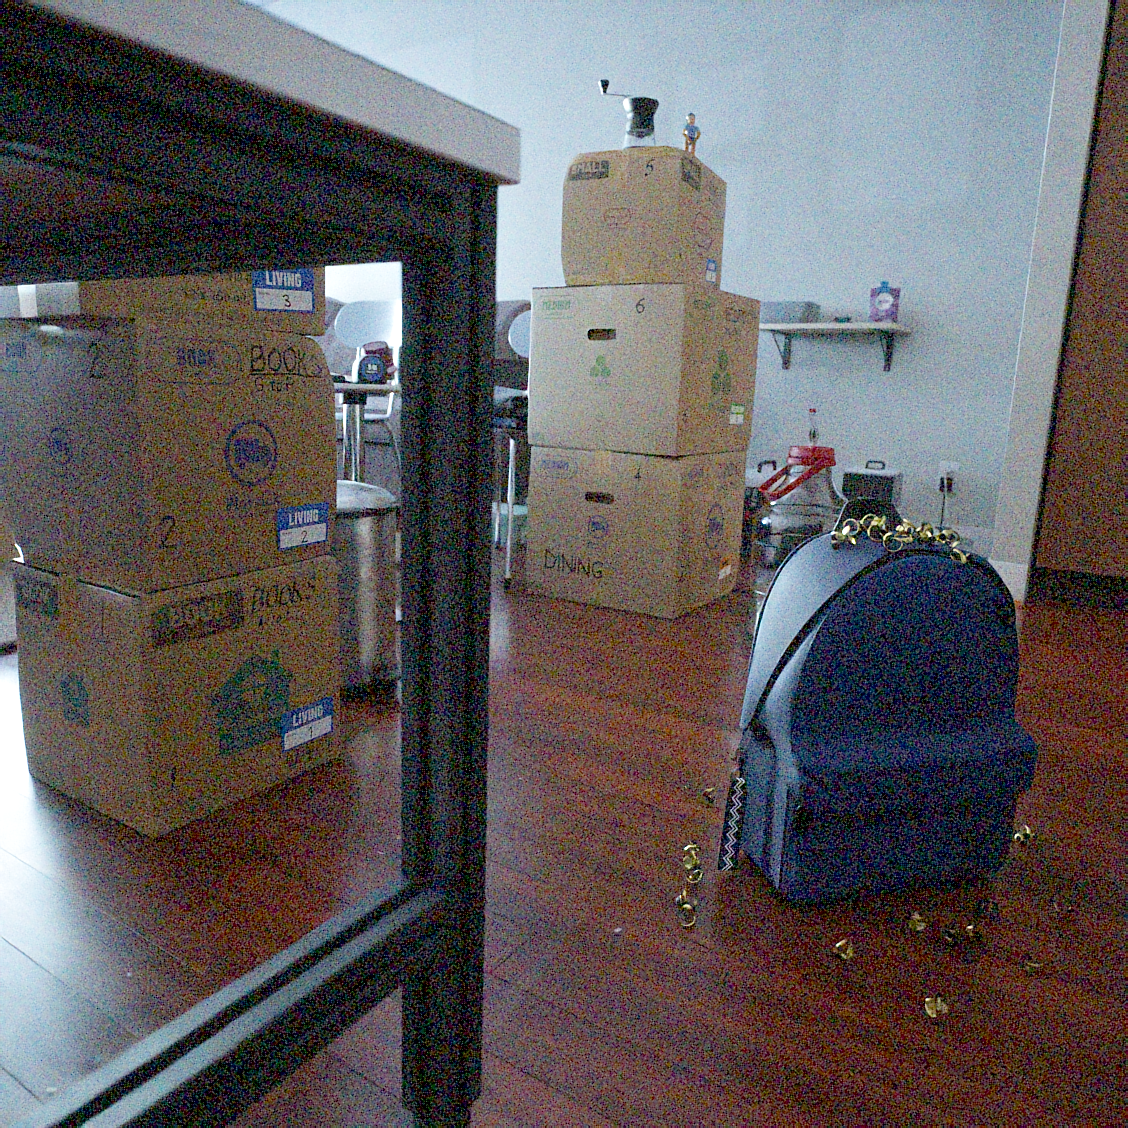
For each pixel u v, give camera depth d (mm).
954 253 3105
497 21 3991
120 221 708
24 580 1175
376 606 1597
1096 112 2383
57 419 1071
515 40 3954
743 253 3522
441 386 551
